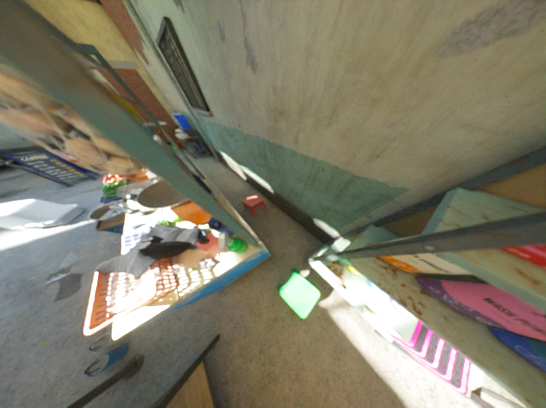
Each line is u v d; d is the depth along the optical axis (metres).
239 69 0.673
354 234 0.759
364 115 0.393
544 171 0.232
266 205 1.791
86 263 1.176
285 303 0.945
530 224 0.118
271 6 0.399
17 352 0.768
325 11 0.321
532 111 0.216
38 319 0.881
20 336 0.819
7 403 0.640
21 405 0.636
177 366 0.726
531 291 0.147
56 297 0.977
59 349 0.776
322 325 0.854
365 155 0.464
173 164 0.105
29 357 0.753
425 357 0.479
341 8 0.299
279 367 0.722
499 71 0.216
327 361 0.738
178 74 1.352
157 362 0.737
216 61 0.778
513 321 0.260
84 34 2.274
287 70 0.485
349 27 0.308
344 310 0.913
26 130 0.150
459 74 0.243
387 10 0.258
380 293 0.636
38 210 1.373
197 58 0.922
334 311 0.909
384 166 0.439
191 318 0.883
